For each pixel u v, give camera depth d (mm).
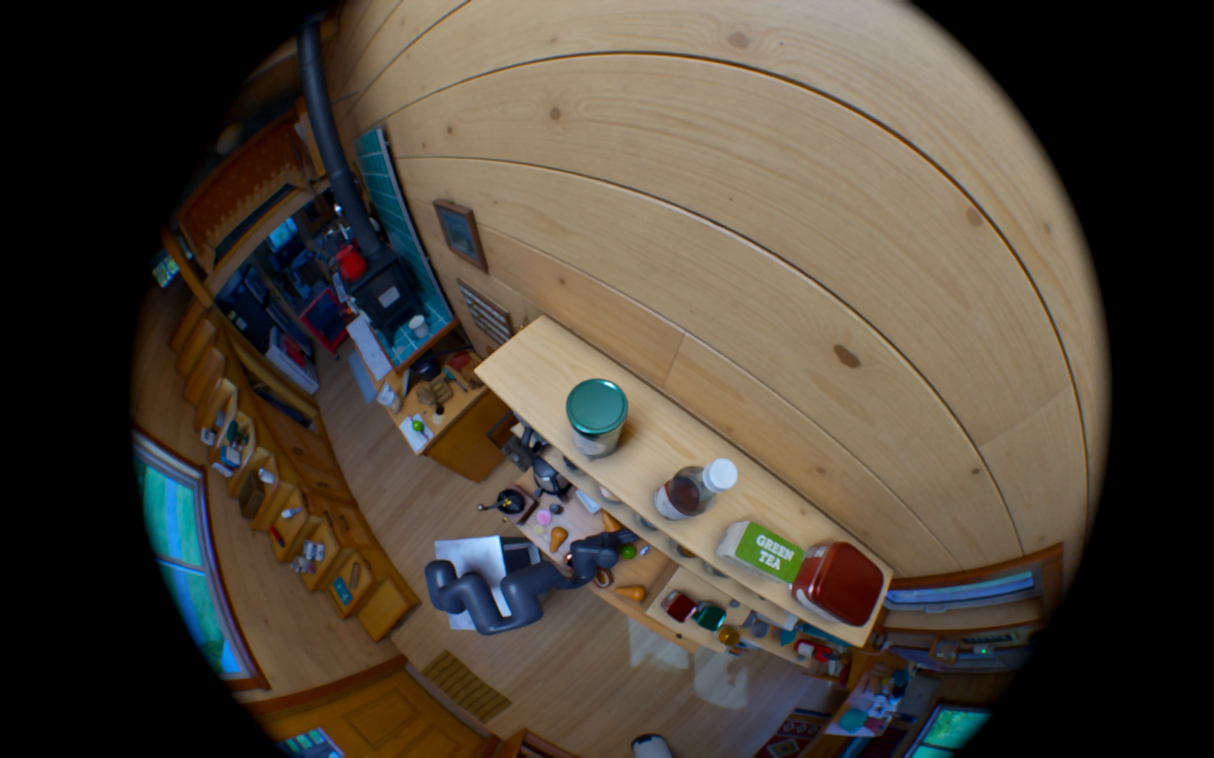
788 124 122
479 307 845
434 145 368
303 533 942
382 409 2142
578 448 456
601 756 888
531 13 91
